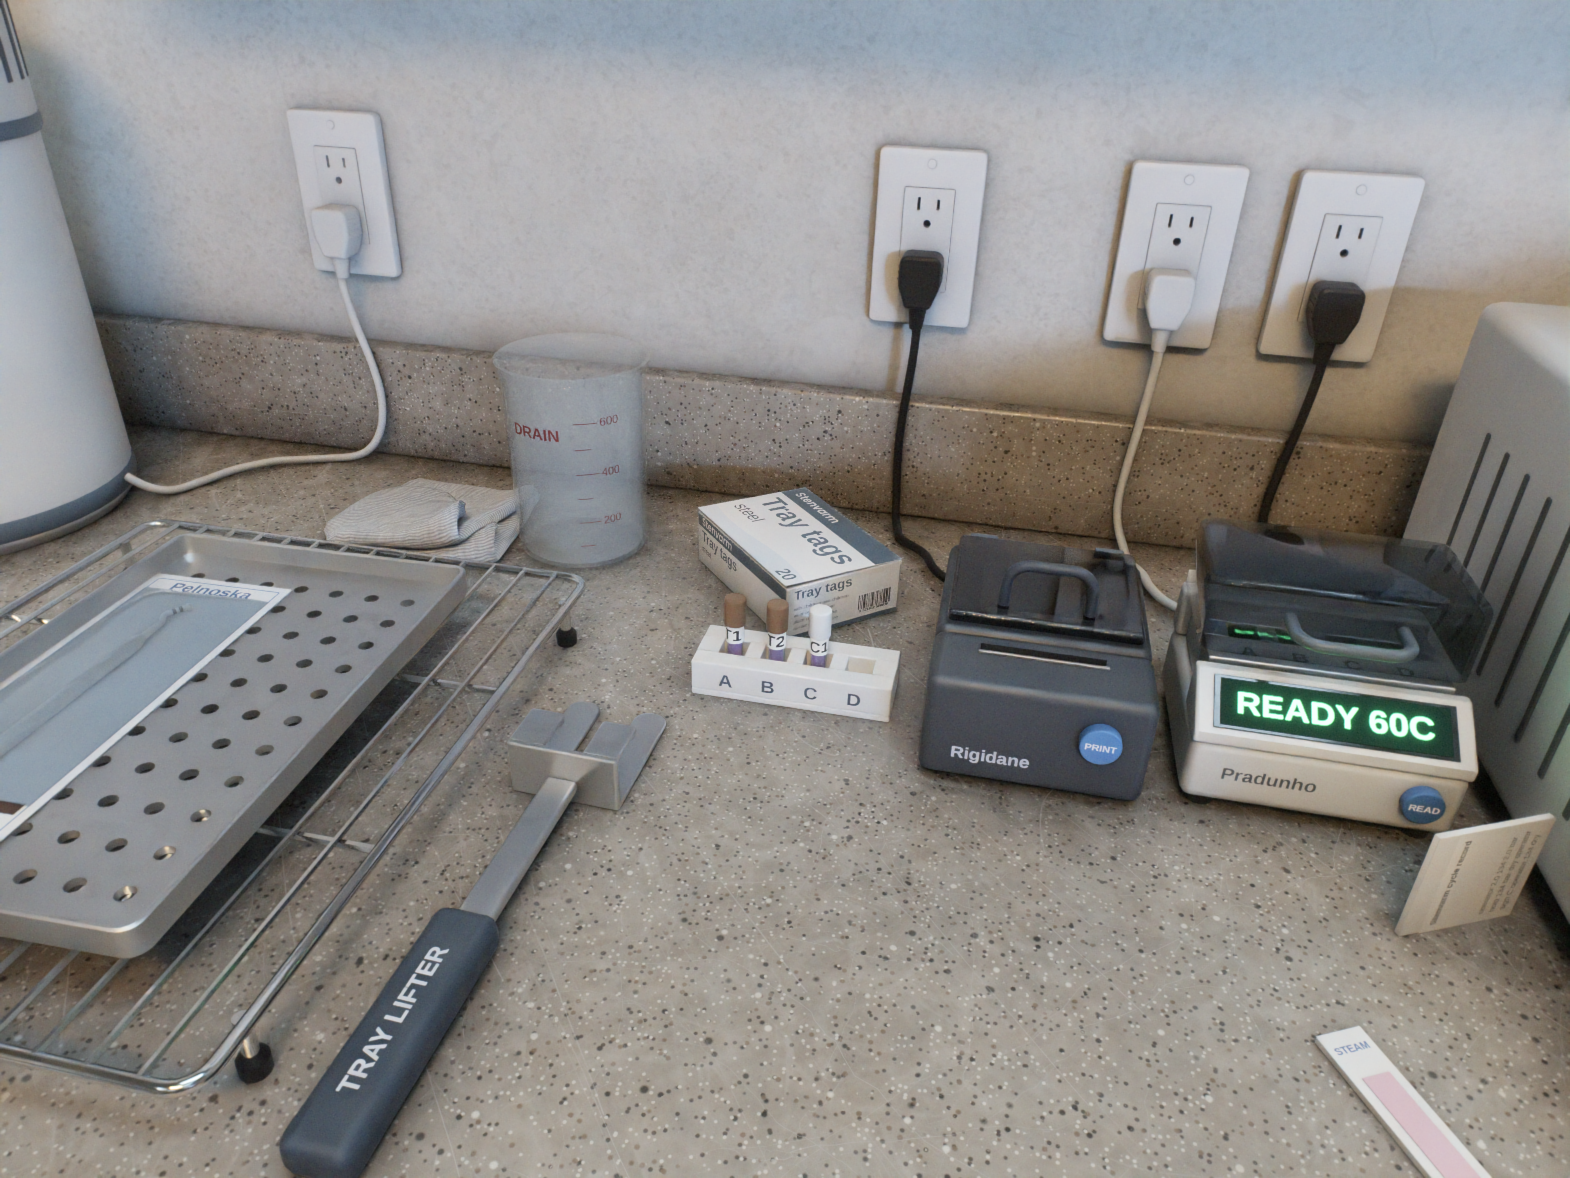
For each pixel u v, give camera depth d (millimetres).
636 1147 383
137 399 925
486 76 759
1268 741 518
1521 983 457
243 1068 397
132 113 828
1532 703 509
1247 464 753
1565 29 622
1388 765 511
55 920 404
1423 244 687
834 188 745
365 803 488
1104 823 535
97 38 806
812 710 607
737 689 611
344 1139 364
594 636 668
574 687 621
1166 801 550
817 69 712
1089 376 769
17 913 406
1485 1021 440
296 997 433
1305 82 659
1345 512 754
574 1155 380
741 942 464
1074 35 673
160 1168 372
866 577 678
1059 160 708
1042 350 767
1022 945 467
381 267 834
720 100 734
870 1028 428
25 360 705
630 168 768
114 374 918
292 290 870
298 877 489
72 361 740
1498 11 624
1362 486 744
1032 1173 379
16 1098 393
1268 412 755
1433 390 726
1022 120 701
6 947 451
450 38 752
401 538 728
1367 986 453
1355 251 687
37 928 408
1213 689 532
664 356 830
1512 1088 414
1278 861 516
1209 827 535
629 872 497
